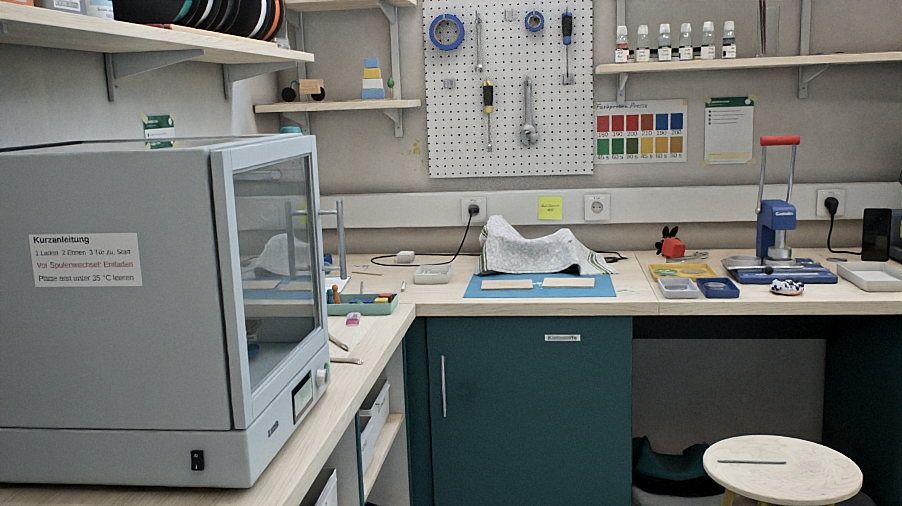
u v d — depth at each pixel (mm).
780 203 2286
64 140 1573
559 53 2640
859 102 2579
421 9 2691
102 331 1094
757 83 2606
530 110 2666
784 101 2606
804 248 2672
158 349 1089
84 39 1369
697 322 2679
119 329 1090
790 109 2608
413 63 2727
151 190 1049
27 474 1150
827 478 1705
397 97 2740
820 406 2773
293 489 1139
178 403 1100
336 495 1634
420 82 2735
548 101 2672
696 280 2209
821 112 2599
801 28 2551
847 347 2506
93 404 1116
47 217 1073
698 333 2685
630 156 2693
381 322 1972
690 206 2644
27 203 1073
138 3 1586
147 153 1040
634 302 2077
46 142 1517
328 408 1430
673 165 2685
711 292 2074
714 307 2054
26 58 1463
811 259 2397
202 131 2192
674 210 2653
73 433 1128
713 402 2816
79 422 1124
